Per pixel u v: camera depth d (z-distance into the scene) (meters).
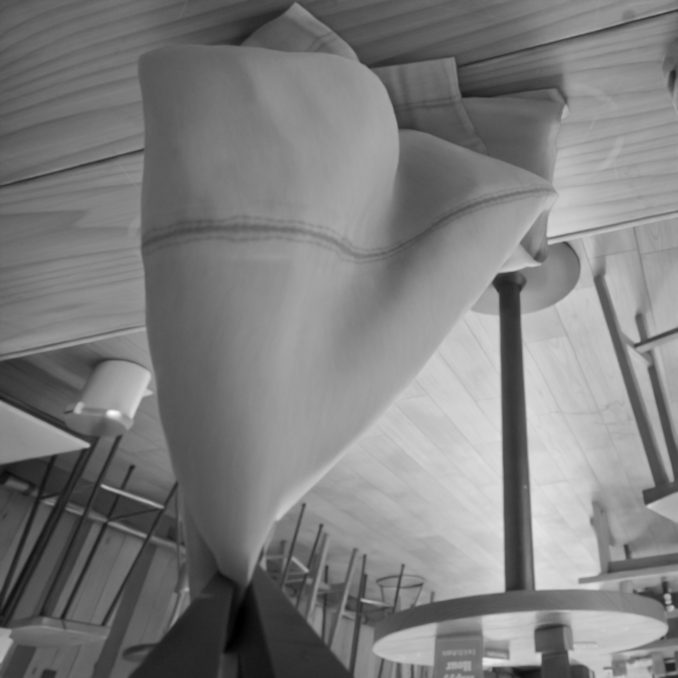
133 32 0.242
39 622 2.159
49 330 0.383
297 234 0.156
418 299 0.180
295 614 0.118
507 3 0.242
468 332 2.324
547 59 0.262
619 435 3.097
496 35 0.252
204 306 0.139
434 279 0.187
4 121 0.269
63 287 0.354
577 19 0.249
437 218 0.211
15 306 0.364
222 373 0.133
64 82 0.256
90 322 0.380
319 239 0.160
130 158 0.288
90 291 0.358
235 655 0.117
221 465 0.127
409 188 0.232
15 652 2.616
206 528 0.124
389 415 2.786
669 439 1.866
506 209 0.226
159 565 3.408
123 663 3.073
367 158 0.186
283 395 0.138
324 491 3.412
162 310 0.142
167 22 0.240
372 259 0.193
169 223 0.150
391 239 0.204
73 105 0.265
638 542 4.509
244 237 0.149
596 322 2.326
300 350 0.148
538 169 0.305
